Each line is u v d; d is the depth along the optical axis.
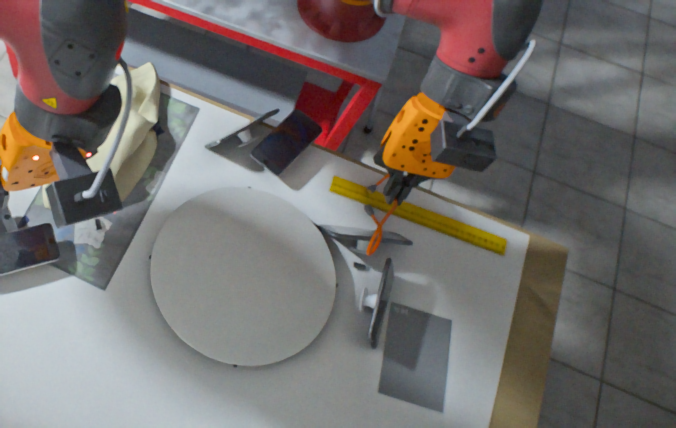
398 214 1.010
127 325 0.924
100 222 0.986
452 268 0.974
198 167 1.043
